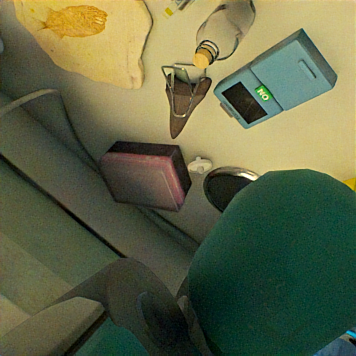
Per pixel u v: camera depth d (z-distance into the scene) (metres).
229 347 0.052
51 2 0.506
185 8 0.418
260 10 0.415
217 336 0.053
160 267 0.753
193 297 0.055
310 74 0.408
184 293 0.066
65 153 0.726
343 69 0.420
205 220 0.705
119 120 0.624
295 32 0.412
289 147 0.518
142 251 0.744
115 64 0.530
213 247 0.052
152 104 0.571
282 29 0.419
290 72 0.420
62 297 0.051
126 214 0.752
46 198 0.700
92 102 0.623
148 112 0.585
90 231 0.715
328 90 0.416
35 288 0.641
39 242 0.668
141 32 0.479
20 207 0.671
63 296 0.052
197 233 0.743
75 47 0.540
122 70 0.532
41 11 0.523
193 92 0.487
